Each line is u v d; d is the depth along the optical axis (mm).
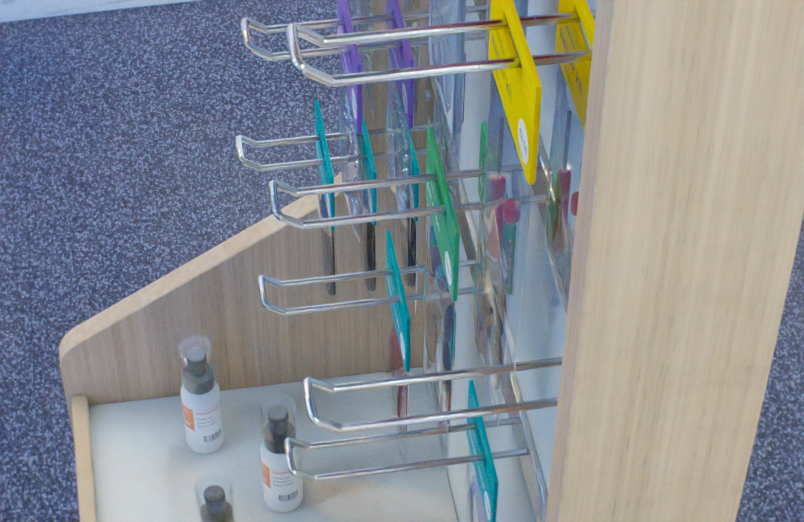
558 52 733
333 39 683
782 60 593
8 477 2144
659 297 662
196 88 2616
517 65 676
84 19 2722
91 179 2489
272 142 1208
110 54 2667
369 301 1113
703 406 710
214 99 2600
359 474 1025
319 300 1404
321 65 2651
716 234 645
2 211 2446
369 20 994
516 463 1101
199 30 2704
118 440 1420
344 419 1437
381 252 1379
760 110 607
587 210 633
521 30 675
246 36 969
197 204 2457
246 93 2609
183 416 1394
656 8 570
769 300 674
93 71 2641
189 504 1379
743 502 2128
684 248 647
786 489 2140
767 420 2212
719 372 698
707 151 616
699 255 651
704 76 593
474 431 1059
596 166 614
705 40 582
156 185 2481
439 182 903
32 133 2551
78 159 2515
